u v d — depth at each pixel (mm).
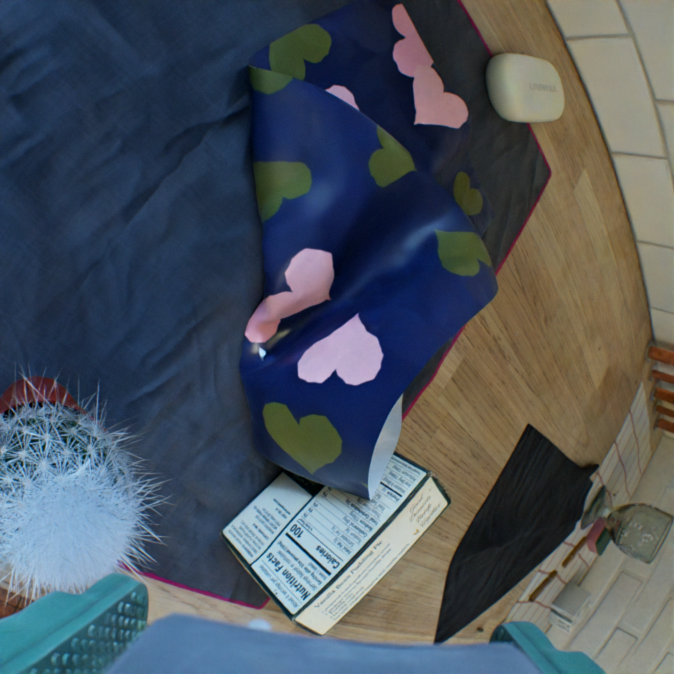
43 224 190
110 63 186
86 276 208
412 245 270
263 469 292
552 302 448
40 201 187
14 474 125
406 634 460
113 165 203
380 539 234
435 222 273
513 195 373
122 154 204
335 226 231
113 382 227
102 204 204
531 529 533
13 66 161
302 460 244
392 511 239
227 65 220
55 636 68
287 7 228
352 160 228
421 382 355
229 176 236
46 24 163
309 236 229
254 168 232
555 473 559
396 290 245
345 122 223
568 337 487
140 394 236
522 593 640
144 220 218
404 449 366
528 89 310
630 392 682
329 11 243
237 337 262
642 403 746
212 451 269
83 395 219
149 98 202
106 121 195
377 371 215
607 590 839
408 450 369
